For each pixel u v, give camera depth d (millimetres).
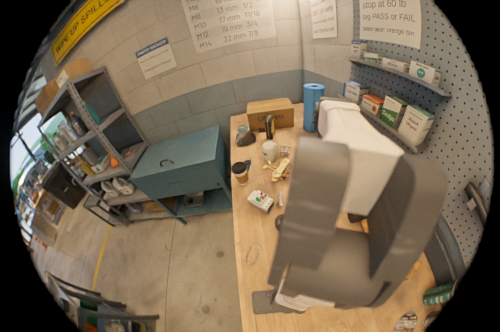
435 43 112
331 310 244
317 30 620
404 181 52
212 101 1109
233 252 1195
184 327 687
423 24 112
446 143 180
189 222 1495
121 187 1185
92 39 498
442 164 200
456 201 148
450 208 166
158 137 1245
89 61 603
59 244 1175
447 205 178
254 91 1100
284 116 866
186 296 907
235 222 513
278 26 769
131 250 1258
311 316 246
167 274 1063
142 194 1248
